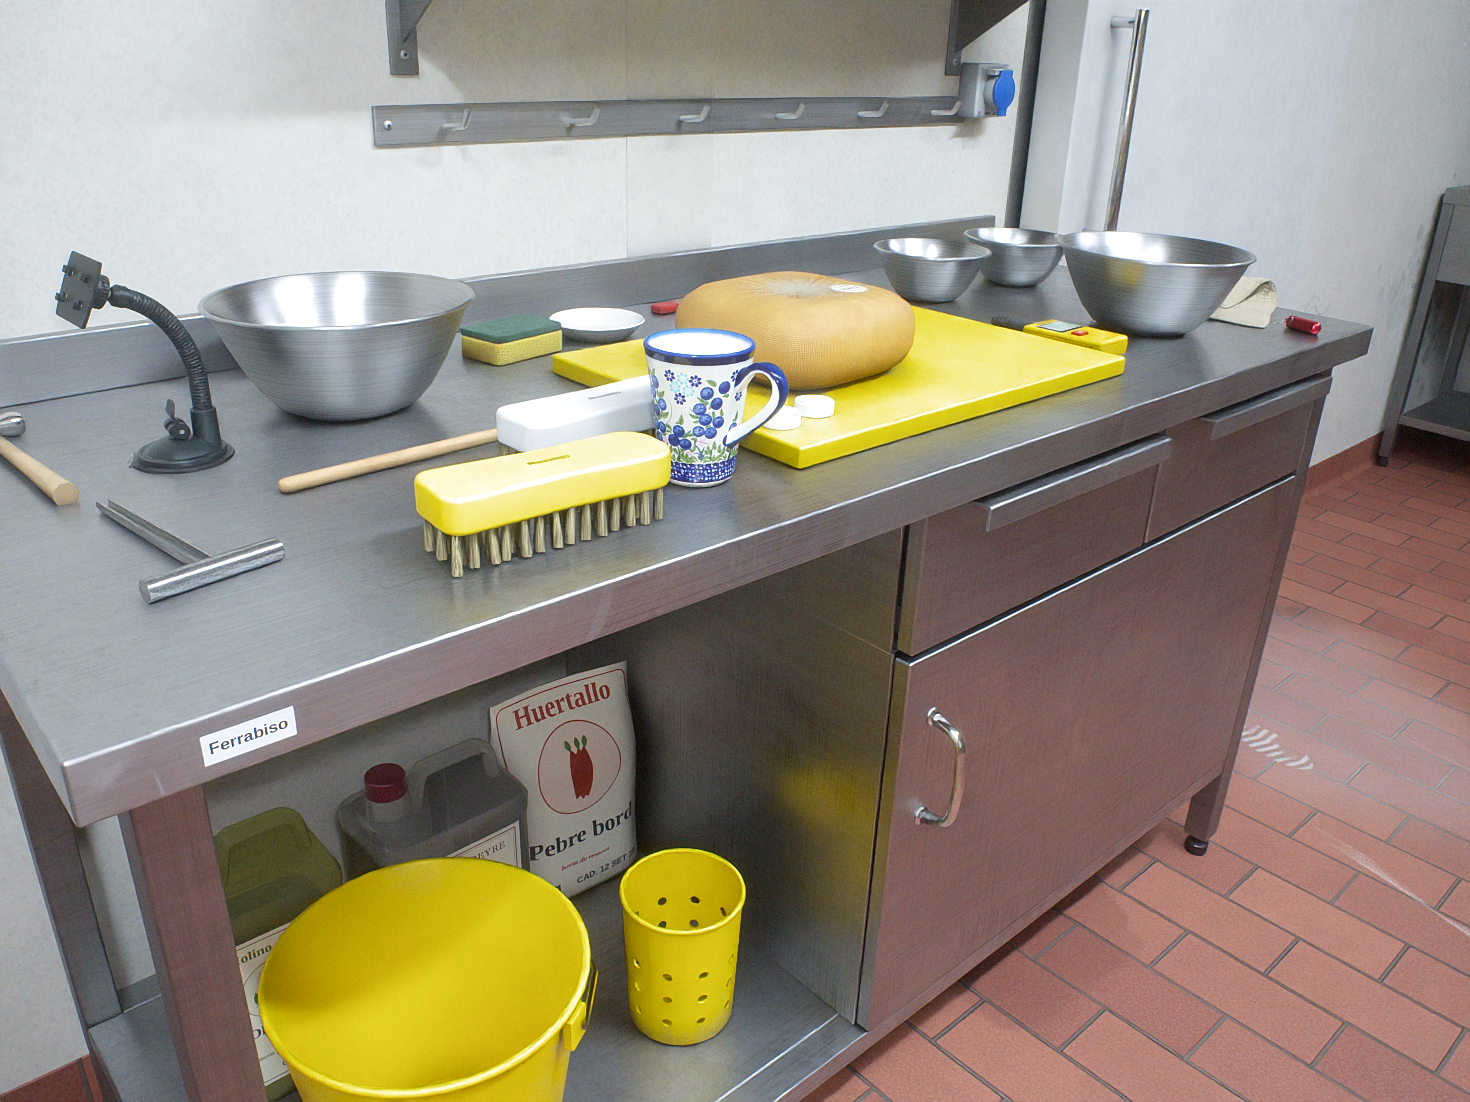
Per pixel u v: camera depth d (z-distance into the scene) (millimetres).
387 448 960
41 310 1042
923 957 1292
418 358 992
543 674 1605
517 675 1574
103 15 997
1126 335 1415
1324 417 3303
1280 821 1957
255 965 1084
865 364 1078
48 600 693
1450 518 3282
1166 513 1337
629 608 762
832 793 1200
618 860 1480
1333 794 2032
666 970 1192
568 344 1291
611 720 1418
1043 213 1937
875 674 1106
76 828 1224
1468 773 2100
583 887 1453
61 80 992
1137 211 2073
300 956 1036
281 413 1038
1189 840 1874
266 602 700
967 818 1251
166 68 1045
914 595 1045
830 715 1171
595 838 1436
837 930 1253
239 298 1058
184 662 632
